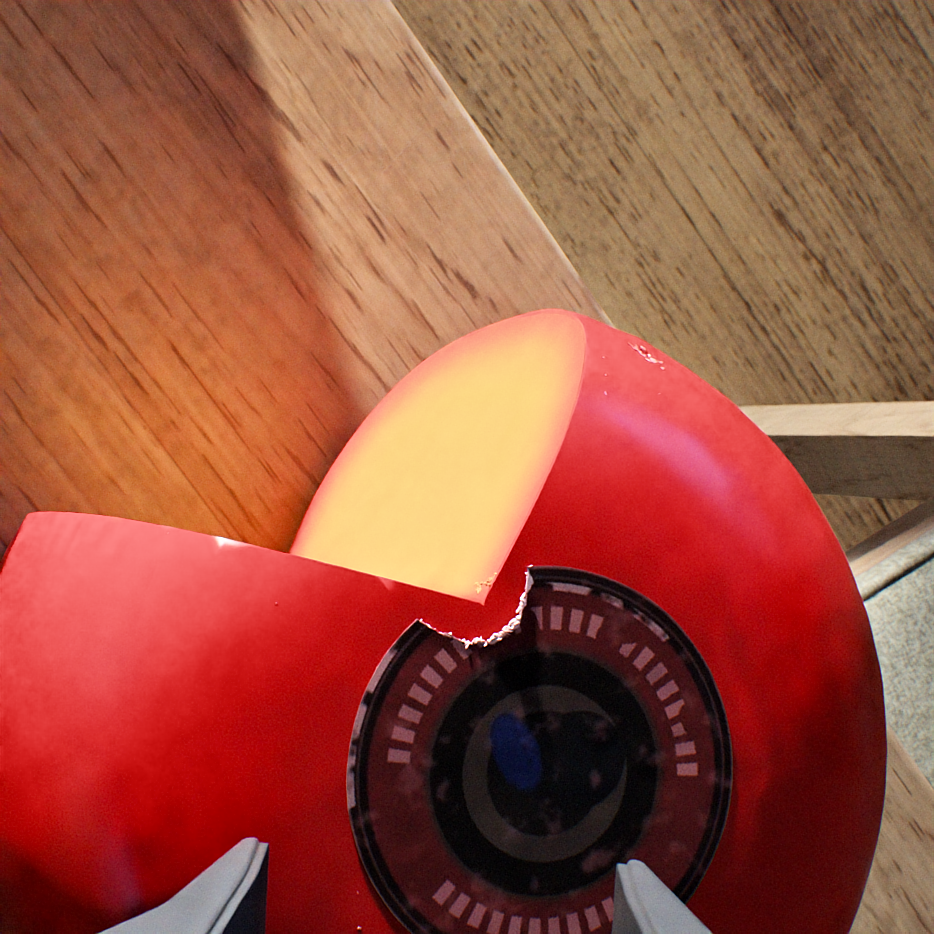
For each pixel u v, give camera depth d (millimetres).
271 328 458
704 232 1335
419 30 1277
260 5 460
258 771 332
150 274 450
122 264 448
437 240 471
